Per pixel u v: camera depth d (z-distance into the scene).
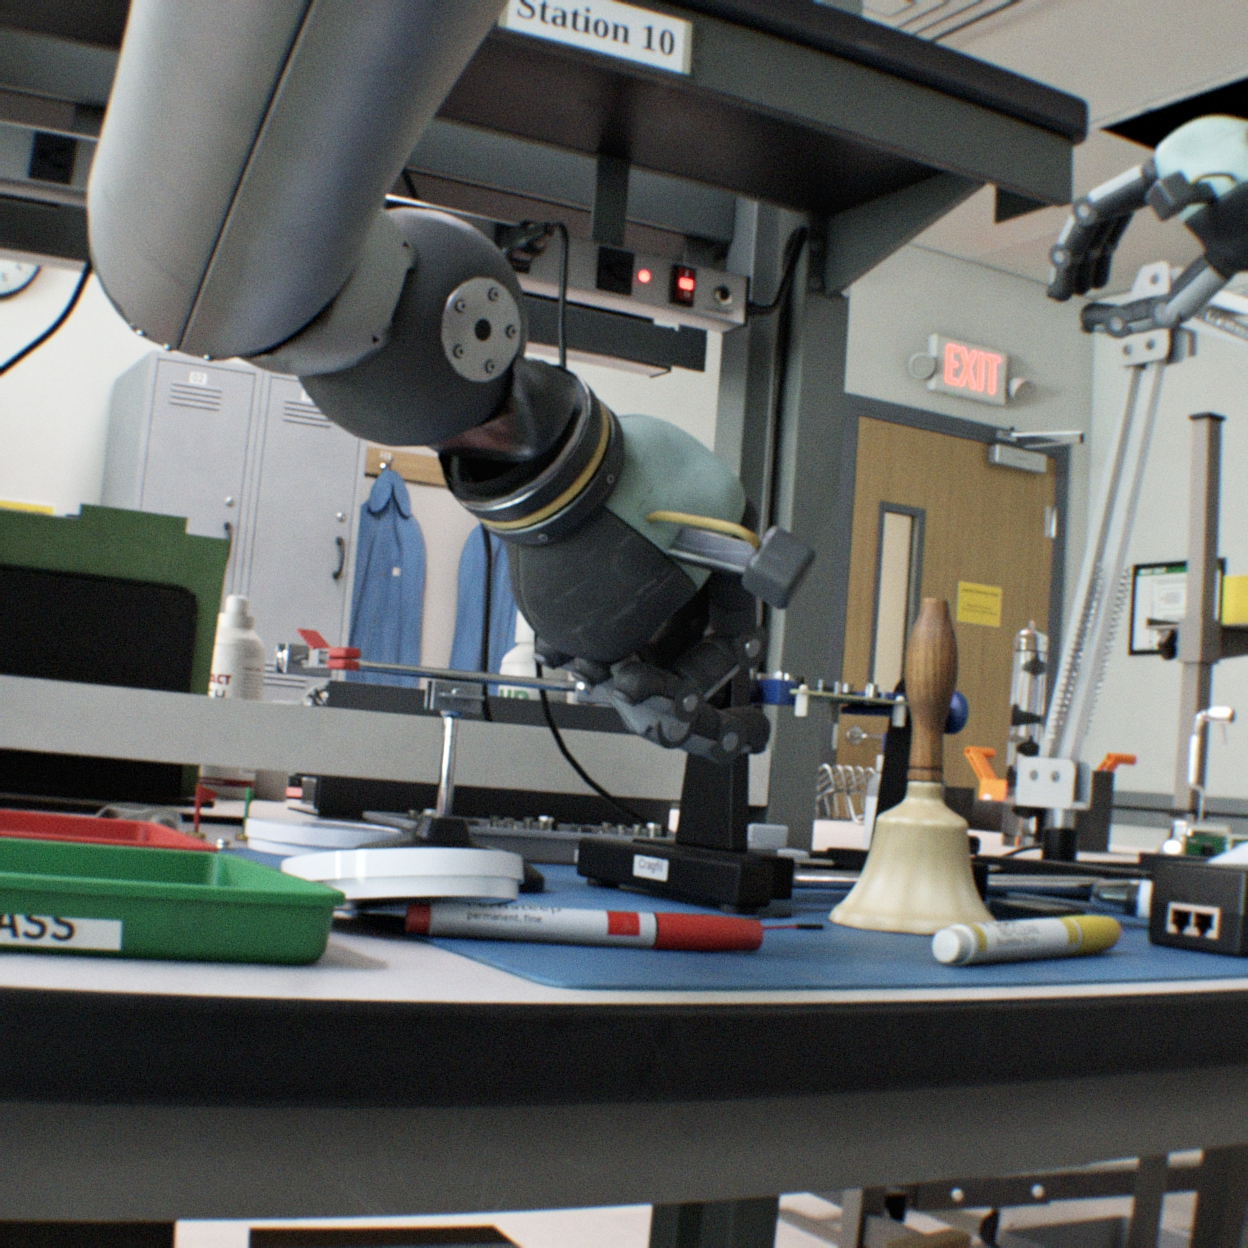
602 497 0.579
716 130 1.293
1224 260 0.905
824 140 1.292
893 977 0.597
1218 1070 0.712
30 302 4.470
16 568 1.359
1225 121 0.894
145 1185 0.497
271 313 0.438
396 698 1.504
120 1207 0.493
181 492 4.194
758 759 1.430
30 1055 0.422
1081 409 6.214
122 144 0.376
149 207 0.385
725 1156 0.592
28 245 1.294
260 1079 0.451
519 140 1.351
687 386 5.420
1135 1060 0.601
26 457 4.461
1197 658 2.257
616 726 1.600
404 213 0.522
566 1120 0.564
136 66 0.339
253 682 1.650
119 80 0.366
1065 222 5.425
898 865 0.790
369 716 1.273
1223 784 5.481
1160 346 1.377
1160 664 5.807
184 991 0.446
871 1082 0.545
